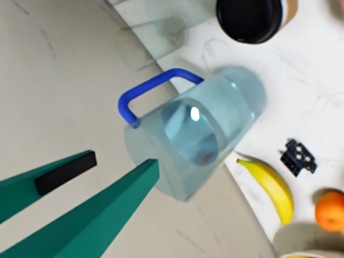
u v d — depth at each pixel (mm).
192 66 386
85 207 54
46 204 346
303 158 296
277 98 286
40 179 78
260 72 286
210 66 354
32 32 391
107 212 54
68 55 408
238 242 454
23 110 361
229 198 467
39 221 337
